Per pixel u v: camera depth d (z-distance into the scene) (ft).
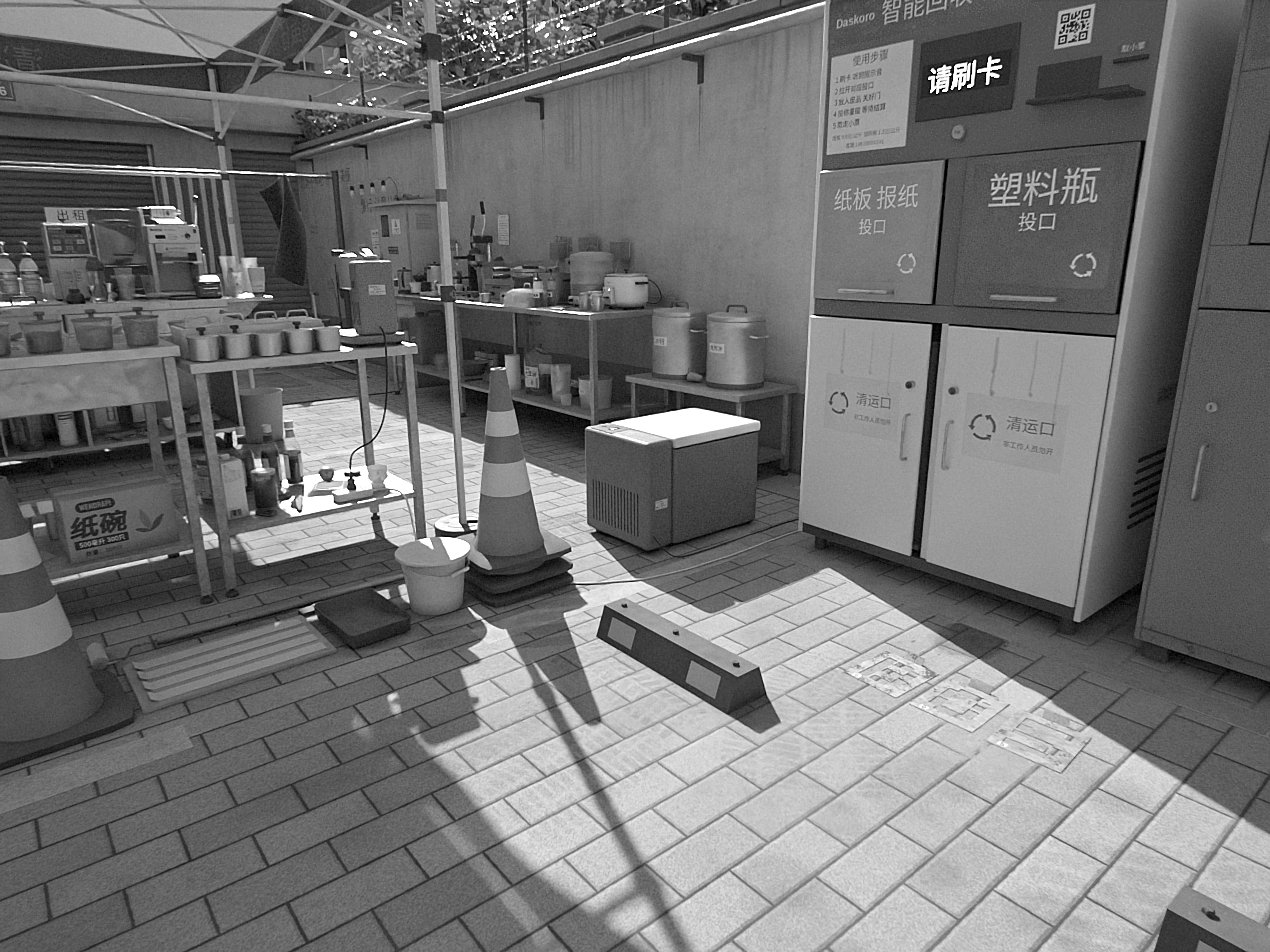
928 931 4.532
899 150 8.282
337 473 10.996
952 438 8.323
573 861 5.075
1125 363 7.106
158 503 8.467
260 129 27.958
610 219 16.274
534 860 5.086
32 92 24.757
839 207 8.884
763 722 6.534
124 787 5.817
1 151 25.016
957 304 8.024
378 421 18.106
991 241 7.651
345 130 25.476
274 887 4.890
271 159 29.851
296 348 8.903
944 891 4.811
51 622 6.356
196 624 8.346
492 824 5.407
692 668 7.000
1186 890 4.401
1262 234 6.178
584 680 7.194
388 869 5.024
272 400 16.022
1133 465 7.744
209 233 23.911
